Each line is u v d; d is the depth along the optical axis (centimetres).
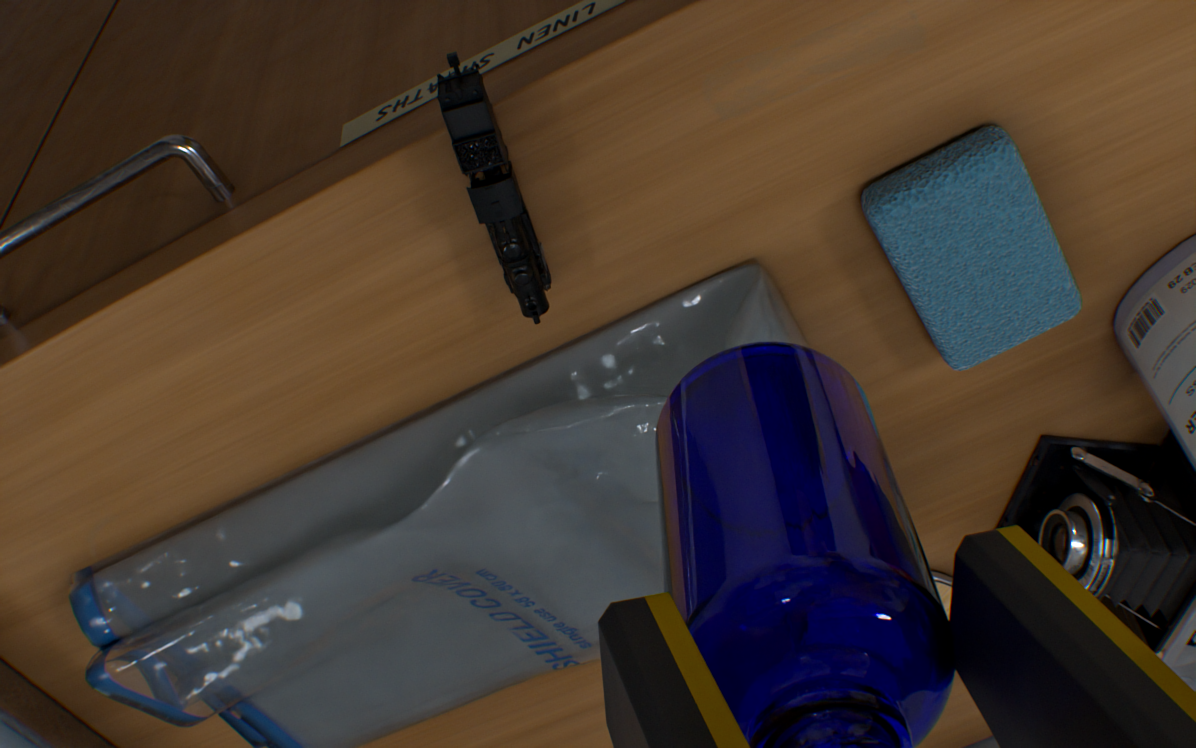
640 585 67.7
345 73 61.3
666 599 16.4
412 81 56.8
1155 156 54.7
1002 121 53.1
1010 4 49.9
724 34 49.8
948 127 53.1
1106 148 54.2
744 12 49.4
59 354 55.9
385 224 53.6
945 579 68.6
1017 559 16.5
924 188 52.2
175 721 71.4
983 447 64.0
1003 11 50.1
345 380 58.2
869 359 60.0
